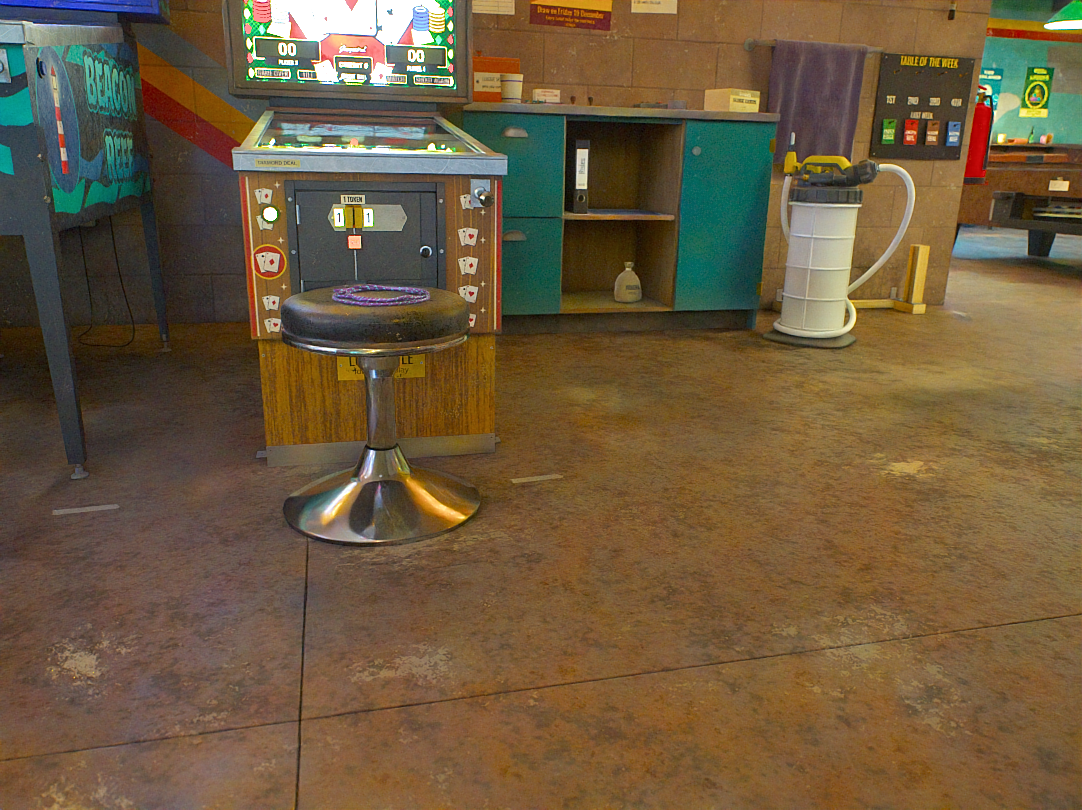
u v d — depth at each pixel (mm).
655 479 1907
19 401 2386
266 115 2509
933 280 4372
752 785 975
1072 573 1506
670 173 3475
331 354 1471
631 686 1153
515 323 3444
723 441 2179
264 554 1509
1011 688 1168
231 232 3468
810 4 3802
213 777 968
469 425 2025
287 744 1025
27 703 1090
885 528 1676
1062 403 2607
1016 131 10726
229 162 3392
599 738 1048
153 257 2943
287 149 1763
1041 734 1074
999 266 6259
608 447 2113
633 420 2338
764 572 1484
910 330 3721
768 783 978
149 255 2938
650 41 3672
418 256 1859
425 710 1094
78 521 1626
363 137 2548
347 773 979
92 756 997
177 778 965
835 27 3861
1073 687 1173
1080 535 1664
